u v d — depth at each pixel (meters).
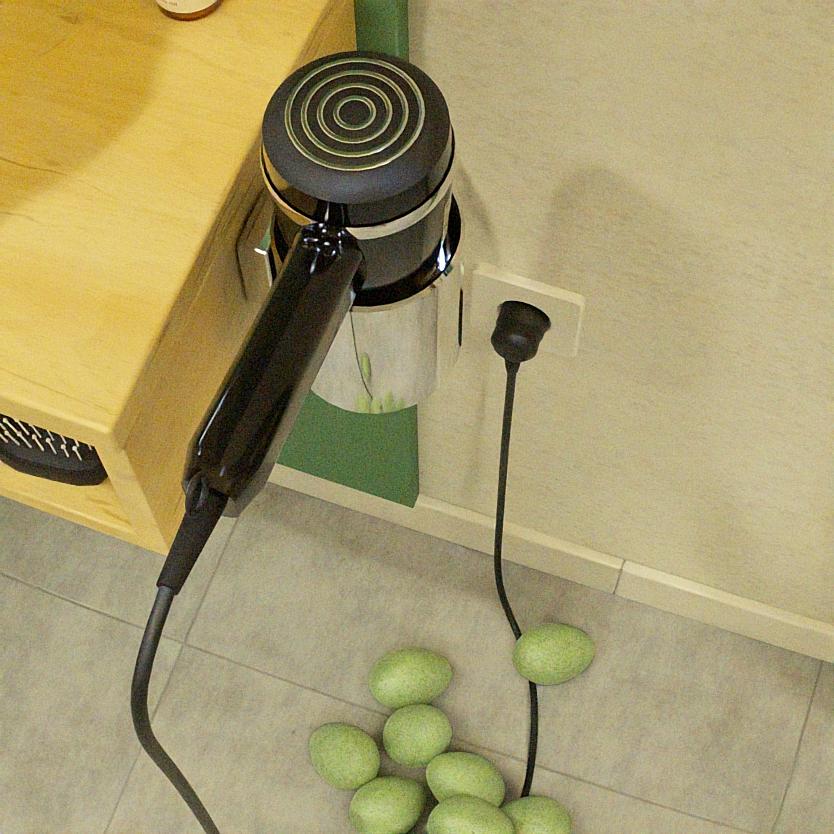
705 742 1.426
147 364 0.690
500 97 0.892
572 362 1.142
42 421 0.688
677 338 1.059
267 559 1.517
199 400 0.784
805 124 0.813
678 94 0.832
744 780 1.408
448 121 0.655
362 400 0.801
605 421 1.206
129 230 0.716
